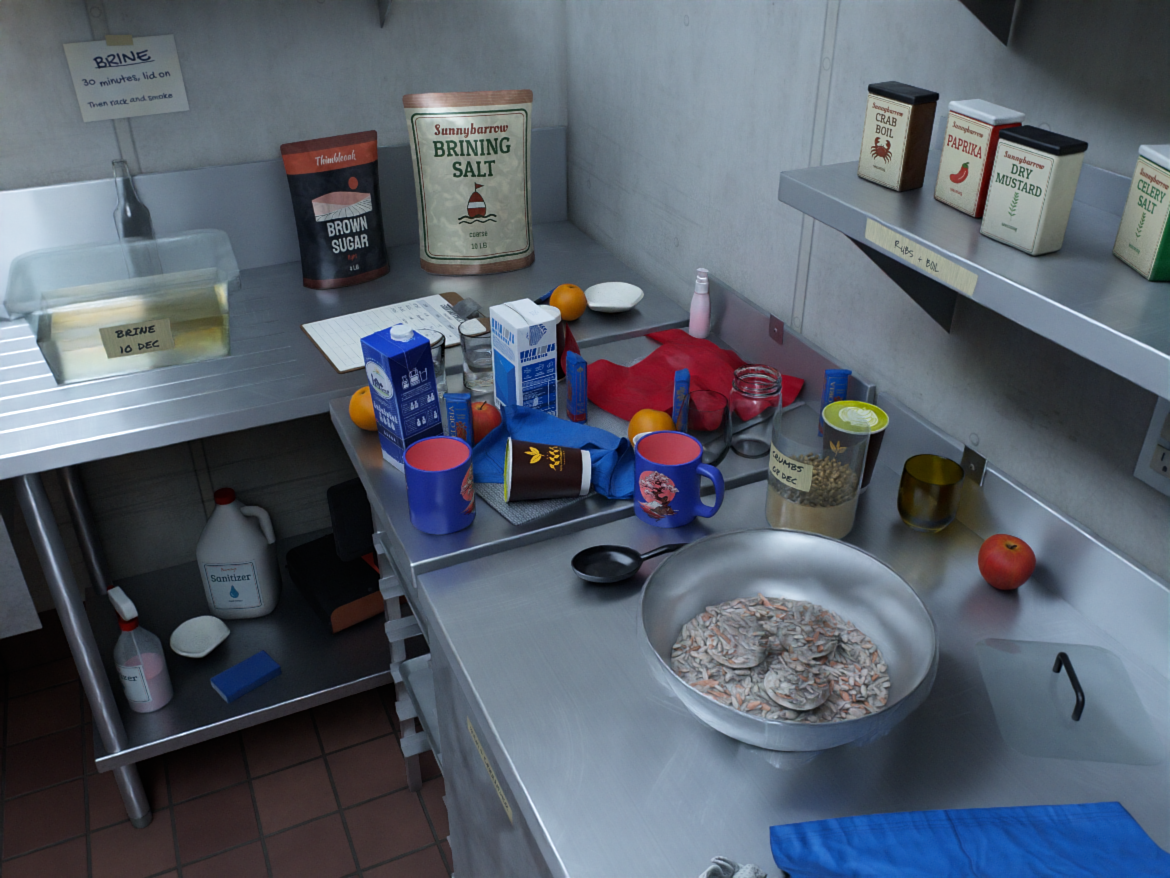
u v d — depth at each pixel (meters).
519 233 2.124
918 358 1.418
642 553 1.324
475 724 1.182
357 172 2.018
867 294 1.489
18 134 1.888
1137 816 0.975
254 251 2.156
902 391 1.464
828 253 1.553
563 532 1.386
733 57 1.671
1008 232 0.989
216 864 1.953
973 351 1.318
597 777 1.014
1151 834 0.957
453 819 1.480
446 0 2.098
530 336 1.514
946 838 0.951
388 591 1.814
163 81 1.944
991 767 1.025
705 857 0.936
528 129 2.054
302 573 2.250
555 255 2.232
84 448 1.571
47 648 2.401
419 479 1.317
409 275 2.133
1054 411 1.218
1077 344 0.868
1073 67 1.092
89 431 1.587
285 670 2.093
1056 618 1.217
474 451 1.488
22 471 1.547
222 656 2.128
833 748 1.046
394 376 1.384
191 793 2.096
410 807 2.067
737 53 1.658
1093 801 0.990
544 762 1.030
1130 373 0.826
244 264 2.160
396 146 2.180
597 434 1.525
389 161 2.188
